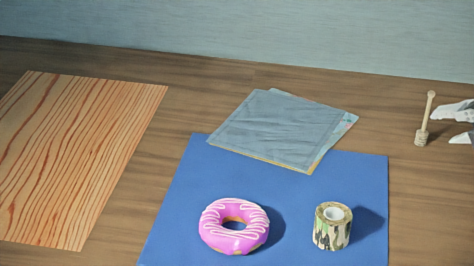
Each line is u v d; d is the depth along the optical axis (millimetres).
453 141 1115
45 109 1245
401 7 1305
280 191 1052
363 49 1372
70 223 987
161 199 1037
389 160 1129
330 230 920
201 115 1237
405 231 984
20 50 1441
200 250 942
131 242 958
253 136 1173
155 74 1362
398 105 1275
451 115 1086
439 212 1021
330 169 1101
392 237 973
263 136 1175
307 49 1397
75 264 921
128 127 1199
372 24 1337
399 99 1294
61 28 1484
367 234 973
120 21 1445
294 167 1100
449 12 1292
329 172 1094
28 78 1339
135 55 1429
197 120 1223
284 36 1390
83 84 1323
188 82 1337
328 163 1115
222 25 1403
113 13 1437
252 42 1412
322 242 939
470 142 1090
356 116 1239
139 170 1097
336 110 1252
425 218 1009
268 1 1352
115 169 1097
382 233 976
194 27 1419
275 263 923
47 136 1172
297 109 1253
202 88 1318
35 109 1244
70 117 1224
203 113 1243
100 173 1087
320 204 951
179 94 1298
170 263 920
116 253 939
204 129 1199
